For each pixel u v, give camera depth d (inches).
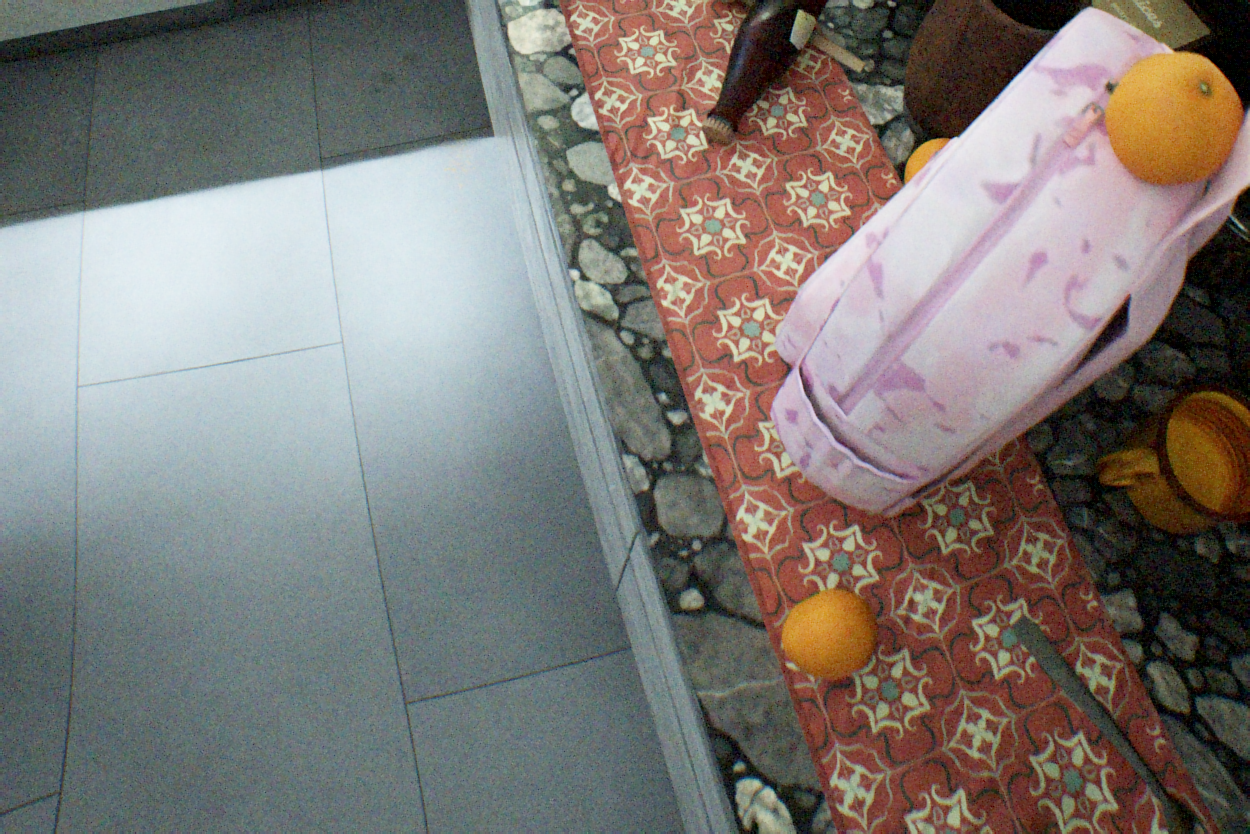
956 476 21.84
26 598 45.88
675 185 29.00
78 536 48.61
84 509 49.75
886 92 31.91
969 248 15.12
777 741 18.55
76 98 70.60
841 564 21.49
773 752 18.38
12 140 67.31
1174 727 18.69
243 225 64.57
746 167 29.58
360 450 54.60
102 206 64.35
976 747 18.43
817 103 31.40
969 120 27.64
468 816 41.03
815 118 30.99
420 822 40.67
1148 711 18.89
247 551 49.48
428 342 59.96
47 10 67.34
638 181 29.03
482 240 65.39
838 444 18.60
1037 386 14.59
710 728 18.73
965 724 18.77
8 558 47.19
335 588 48.65
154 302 59.80
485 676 46.05
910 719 18.87
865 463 18.34
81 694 43.03
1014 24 25.09
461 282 63.10
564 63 31.99
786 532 22.05
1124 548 21.64
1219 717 18.83
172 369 56.74
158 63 73.66
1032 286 14.52
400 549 50.66
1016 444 23.70
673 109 30.93
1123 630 20.20
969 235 15.17
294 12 78.30
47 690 42.98
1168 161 13.76
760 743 18.52
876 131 30.79
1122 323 16.00
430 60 75.82
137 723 42.42
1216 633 20.08
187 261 62.19
